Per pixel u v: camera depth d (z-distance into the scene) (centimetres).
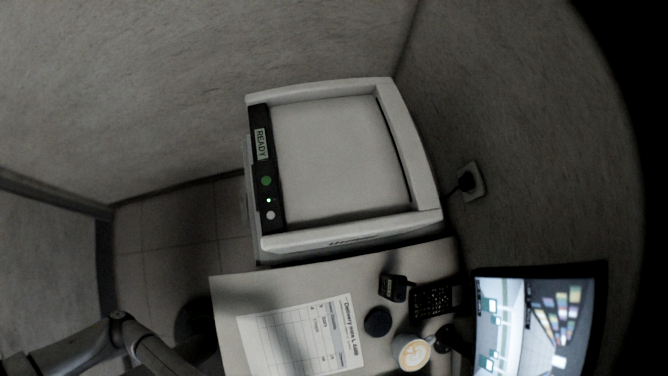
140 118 72.4
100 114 62.0
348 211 44.4
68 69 37.3
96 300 122.3
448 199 55.0
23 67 25.4
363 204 44.2
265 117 47.9
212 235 140.3
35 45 22.4
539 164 20.4
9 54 17.7
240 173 140.1
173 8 34.2
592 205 9.6
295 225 45.5
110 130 72.8
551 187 18.5
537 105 16.7
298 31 48.6
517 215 28.5
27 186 76.0
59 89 42.0
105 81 49.0
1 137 41.5
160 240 145.3
